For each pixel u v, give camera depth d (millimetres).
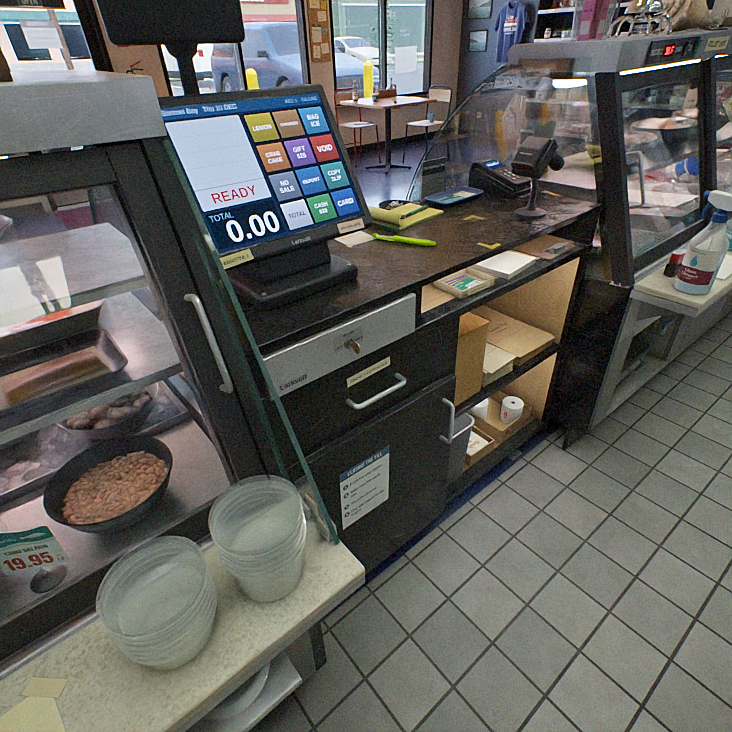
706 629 1270
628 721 1109
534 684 1172
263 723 1125
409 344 1047
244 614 613
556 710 1128
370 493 1165
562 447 1819
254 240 837
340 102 5550
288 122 890
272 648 589
